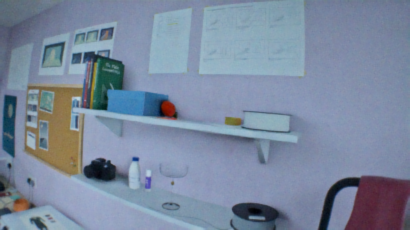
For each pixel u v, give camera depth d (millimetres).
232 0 935
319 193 759
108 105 967
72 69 1401
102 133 1241
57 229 1113
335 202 729
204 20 989
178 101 1030
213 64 962
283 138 621
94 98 997
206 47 979
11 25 2032
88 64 1027
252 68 888
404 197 410
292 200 800
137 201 870
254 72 884
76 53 1389
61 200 1440
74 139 1344
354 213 460
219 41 953
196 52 1000
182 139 1014
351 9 723
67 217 1410
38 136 1577
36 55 1682
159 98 959
